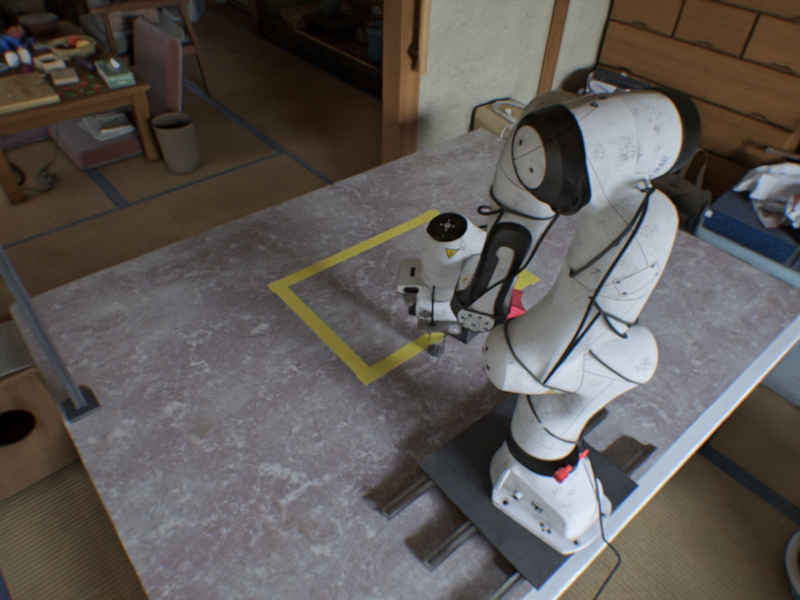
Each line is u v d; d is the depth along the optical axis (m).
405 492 1.039
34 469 1.733
